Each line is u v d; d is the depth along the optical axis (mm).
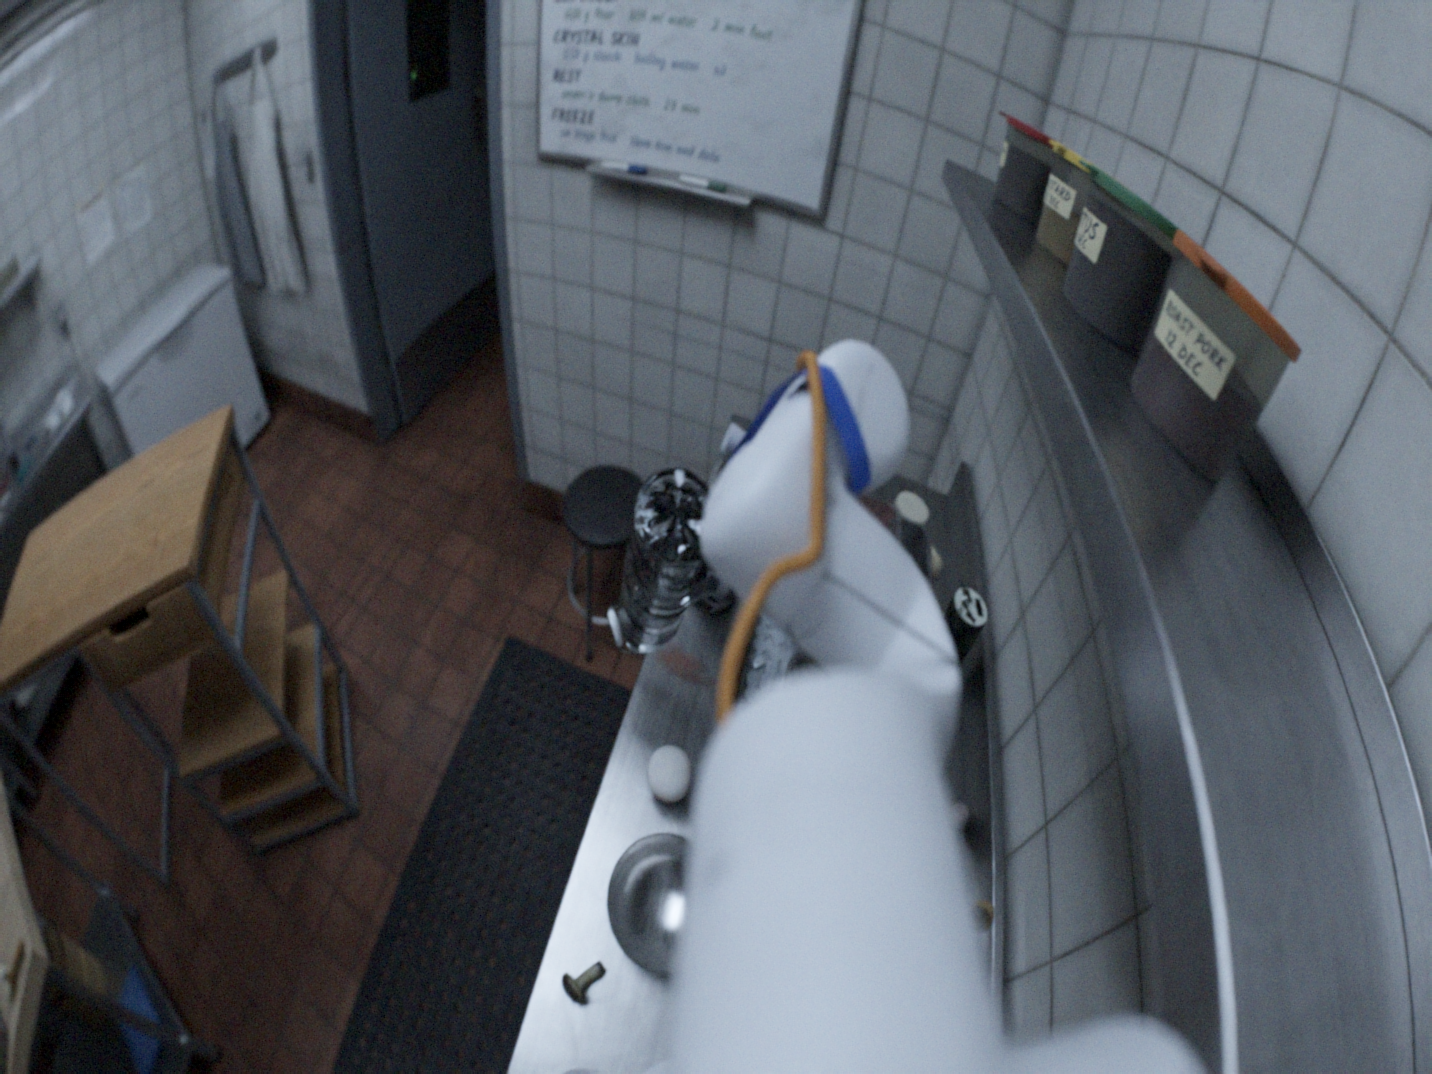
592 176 1326
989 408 1122
